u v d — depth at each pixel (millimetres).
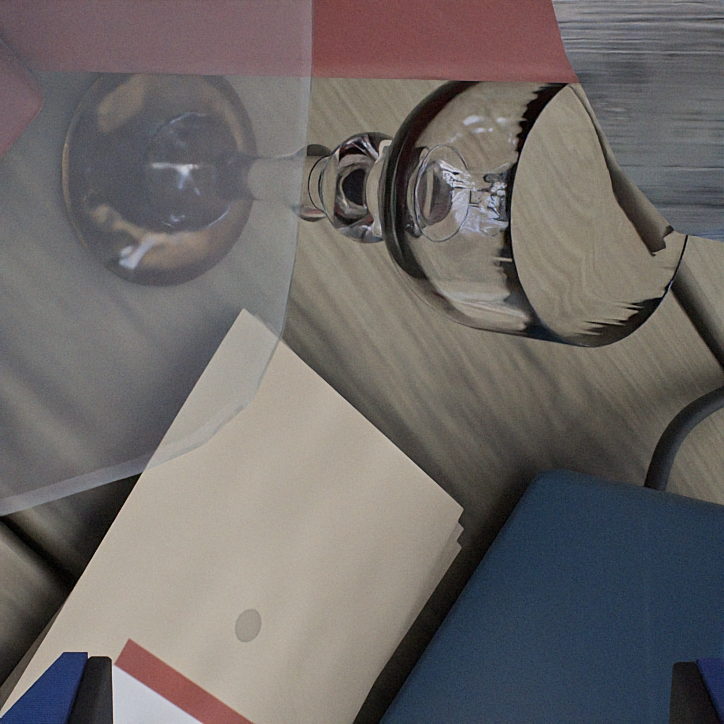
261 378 441
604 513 489
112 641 419
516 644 475
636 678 447
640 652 452
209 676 440
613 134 113
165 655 430
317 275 463
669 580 462
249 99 441
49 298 410
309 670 463
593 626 465
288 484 451
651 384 562
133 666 424
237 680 446
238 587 443
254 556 446
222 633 441
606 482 498
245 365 438
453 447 505
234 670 445
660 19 107
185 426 428
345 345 473
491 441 516
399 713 481
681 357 571
